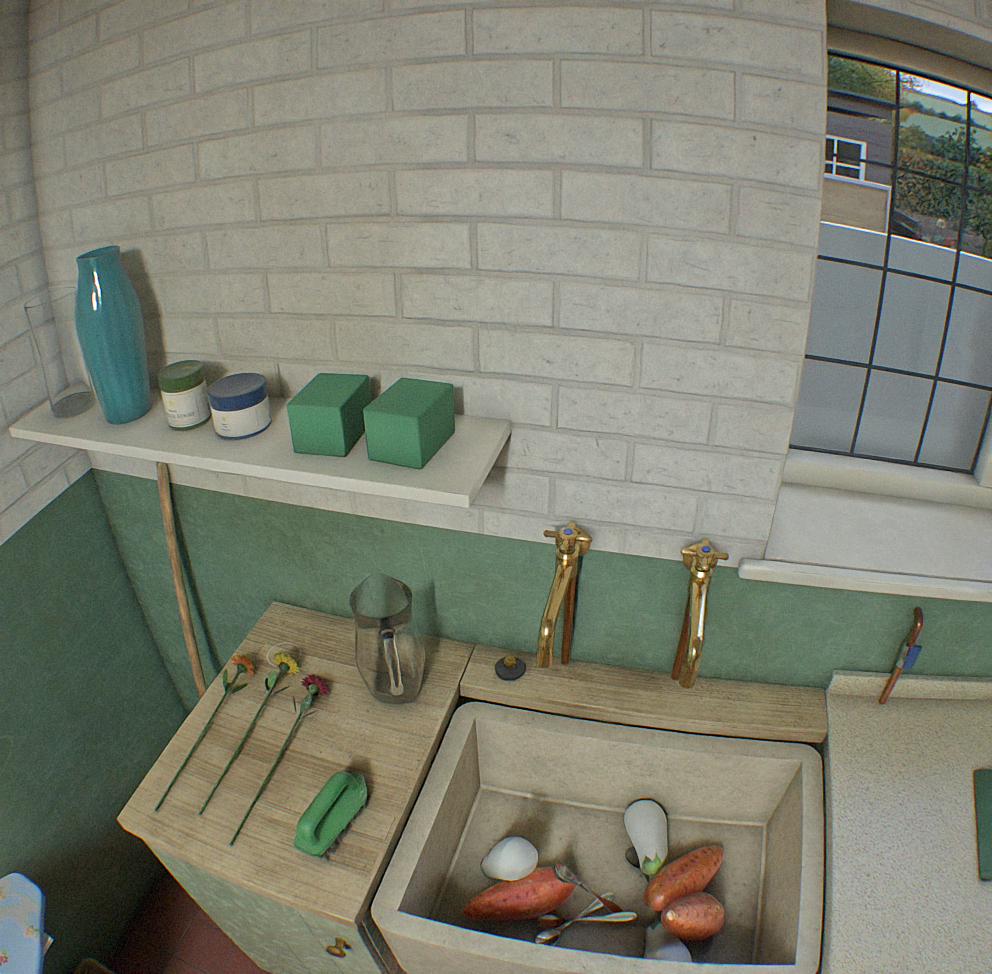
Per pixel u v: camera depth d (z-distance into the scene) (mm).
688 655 871
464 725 1133
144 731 1551
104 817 1359
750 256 806
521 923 982
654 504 1021
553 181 827
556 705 1140
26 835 1075
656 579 1087
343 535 1217
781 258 795
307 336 1034
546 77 758
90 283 913
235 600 1403
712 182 773
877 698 1068
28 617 1159
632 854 1093
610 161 795
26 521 1151
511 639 1235
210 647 1529
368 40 779
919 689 1039
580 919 969
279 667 1153
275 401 1090
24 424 1061
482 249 898
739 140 736
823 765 1036
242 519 1271
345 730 1074
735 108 716
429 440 899
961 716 991
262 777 977
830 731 1021
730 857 1066
